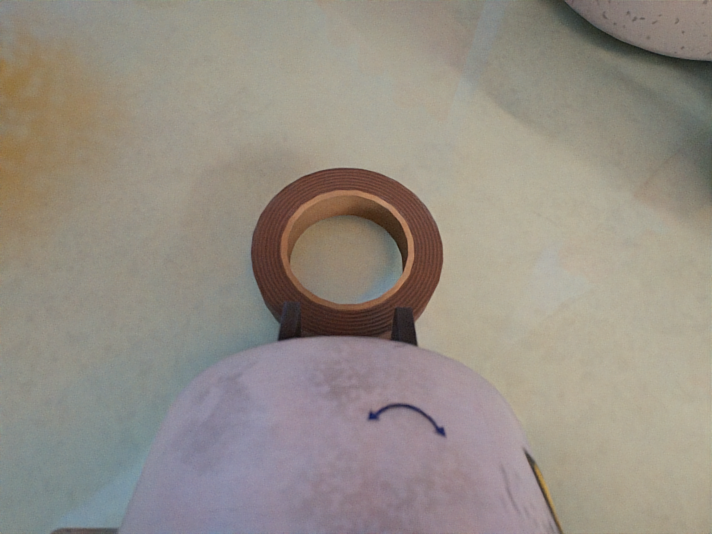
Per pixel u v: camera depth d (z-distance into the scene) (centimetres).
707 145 20.0
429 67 21.0
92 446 14.4
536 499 7.7
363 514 6.3
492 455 7.7
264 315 16.2
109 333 15.7
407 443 7.2
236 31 21.2
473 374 9.4
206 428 7.8
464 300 16.8
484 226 18.0
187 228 17.4
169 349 15.6
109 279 16.5
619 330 16.6
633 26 19.9
